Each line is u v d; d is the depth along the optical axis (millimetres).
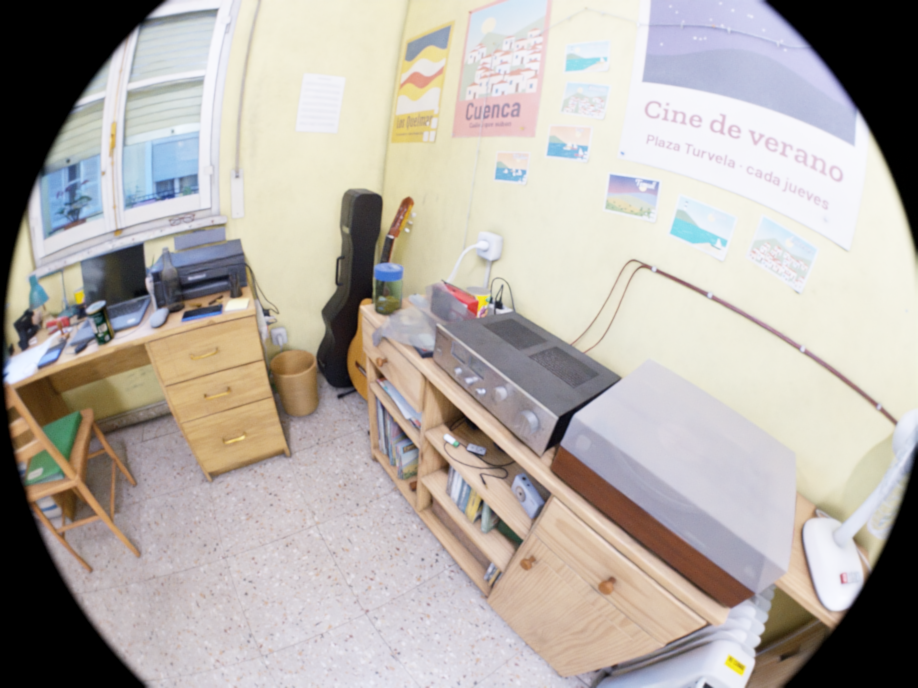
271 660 573
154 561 672
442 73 1020
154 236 916
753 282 497
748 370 543
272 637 644
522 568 599
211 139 943
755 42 266
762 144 381
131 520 752
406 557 1022
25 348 419
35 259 490
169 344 757
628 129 610
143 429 1156
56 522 481
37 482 326
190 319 799
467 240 1177
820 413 403
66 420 554
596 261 801
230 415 1013
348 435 1492
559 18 592
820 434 403
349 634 732
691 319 636
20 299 450
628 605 421
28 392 467
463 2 800
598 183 727
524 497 703
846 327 335
